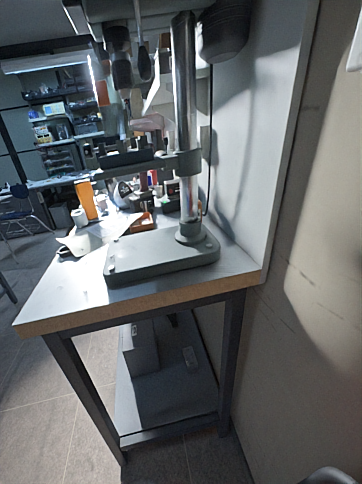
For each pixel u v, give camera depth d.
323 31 0.245
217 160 0.565
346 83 0.228
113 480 0.835
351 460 0.300
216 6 0.304
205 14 0.317
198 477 0.807
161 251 0.485
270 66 0.312
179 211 0.794
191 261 0.451
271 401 0.513
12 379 1.286
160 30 0.354
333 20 0.232
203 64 0.559
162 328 1.225
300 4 0.247
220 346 0.894
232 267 0.443
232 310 0.502
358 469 0.290
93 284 0.467
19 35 2.791
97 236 0.689
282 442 0.490
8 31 2.661
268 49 0.310
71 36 3.040
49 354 1.403
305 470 0.416
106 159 0.367
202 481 0.796
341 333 0.284
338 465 0.326
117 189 0.881
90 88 3.181
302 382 0.383
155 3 0.285
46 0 2.238
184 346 1.102
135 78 1.577
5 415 1.111
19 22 2.523
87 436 0.975
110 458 0.895
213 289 0.431
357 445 0.286
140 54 0.267
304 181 0.307
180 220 0.507
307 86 0.277
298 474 0.443
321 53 0.251
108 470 0.863
